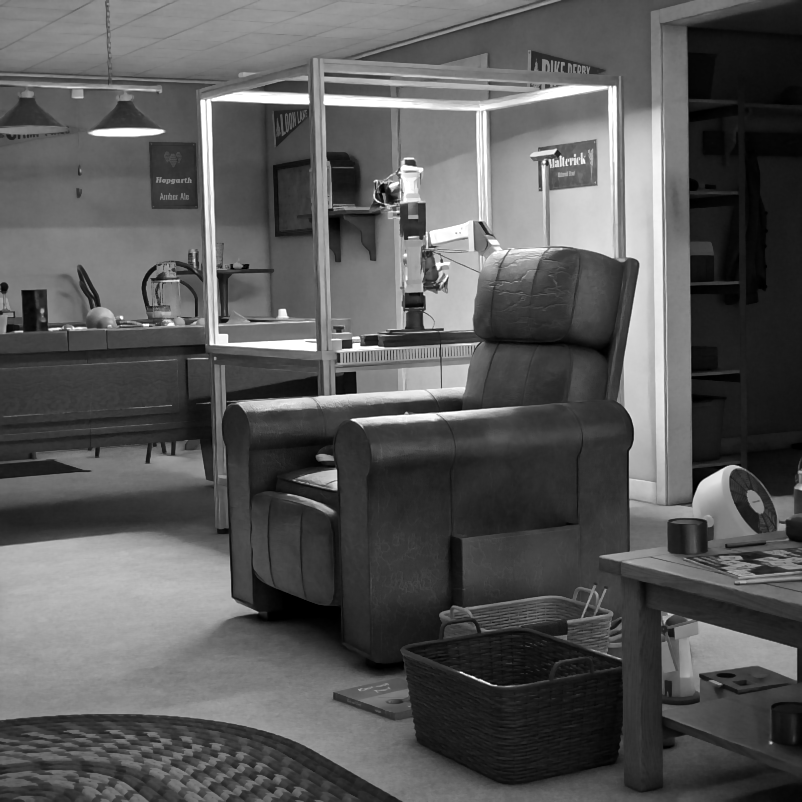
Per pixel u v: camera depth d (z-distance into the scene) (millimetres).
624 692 2955
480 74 5511
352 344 5349
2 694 3752
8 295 8962
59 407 5826
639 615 2903
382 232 8458
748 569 2755
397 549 3824
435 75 5401
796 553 2896
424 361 5467
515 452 3952
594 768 3081
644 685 2918
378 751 3228
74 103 9086
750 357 8209
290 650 4123
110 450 9135
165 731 3391
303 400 4521
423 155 8030
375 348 5333
